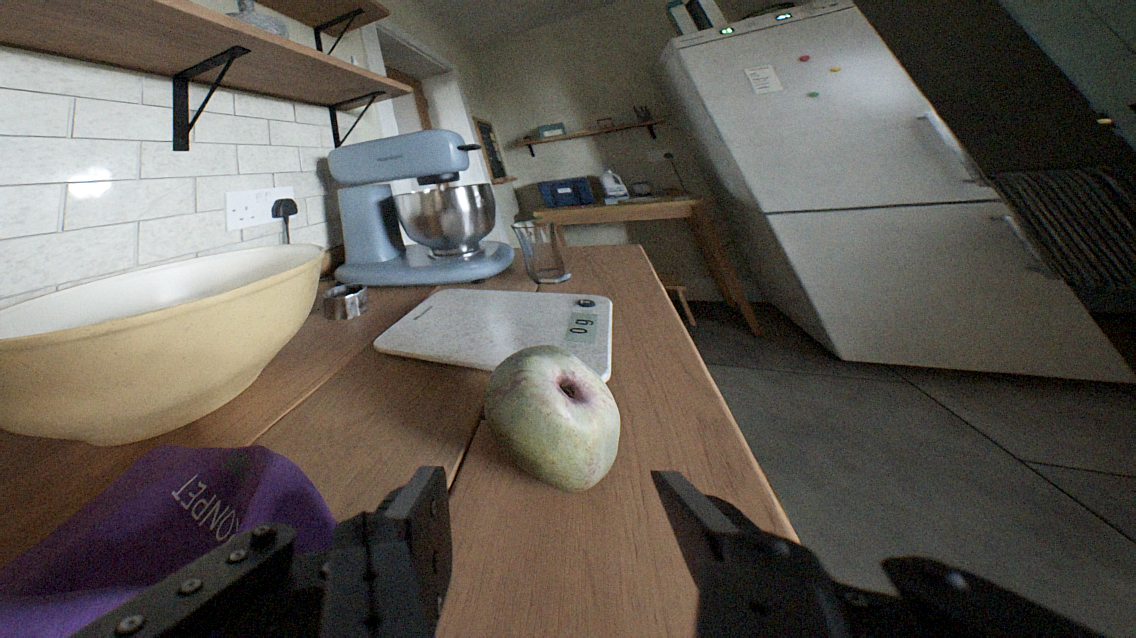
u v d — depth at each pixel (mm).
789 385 1150
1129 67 1004
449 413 240
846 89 1284
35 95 415
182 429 262
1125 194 1267
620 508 160
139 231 458
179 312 234
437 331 341
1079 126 1410
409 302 473
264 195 632
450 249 591
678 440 192
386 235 659
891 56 1244
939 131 1129
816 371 1199
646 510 157
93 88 468
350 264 638
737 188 1499
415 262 584
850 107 1272
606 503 163
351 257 650
